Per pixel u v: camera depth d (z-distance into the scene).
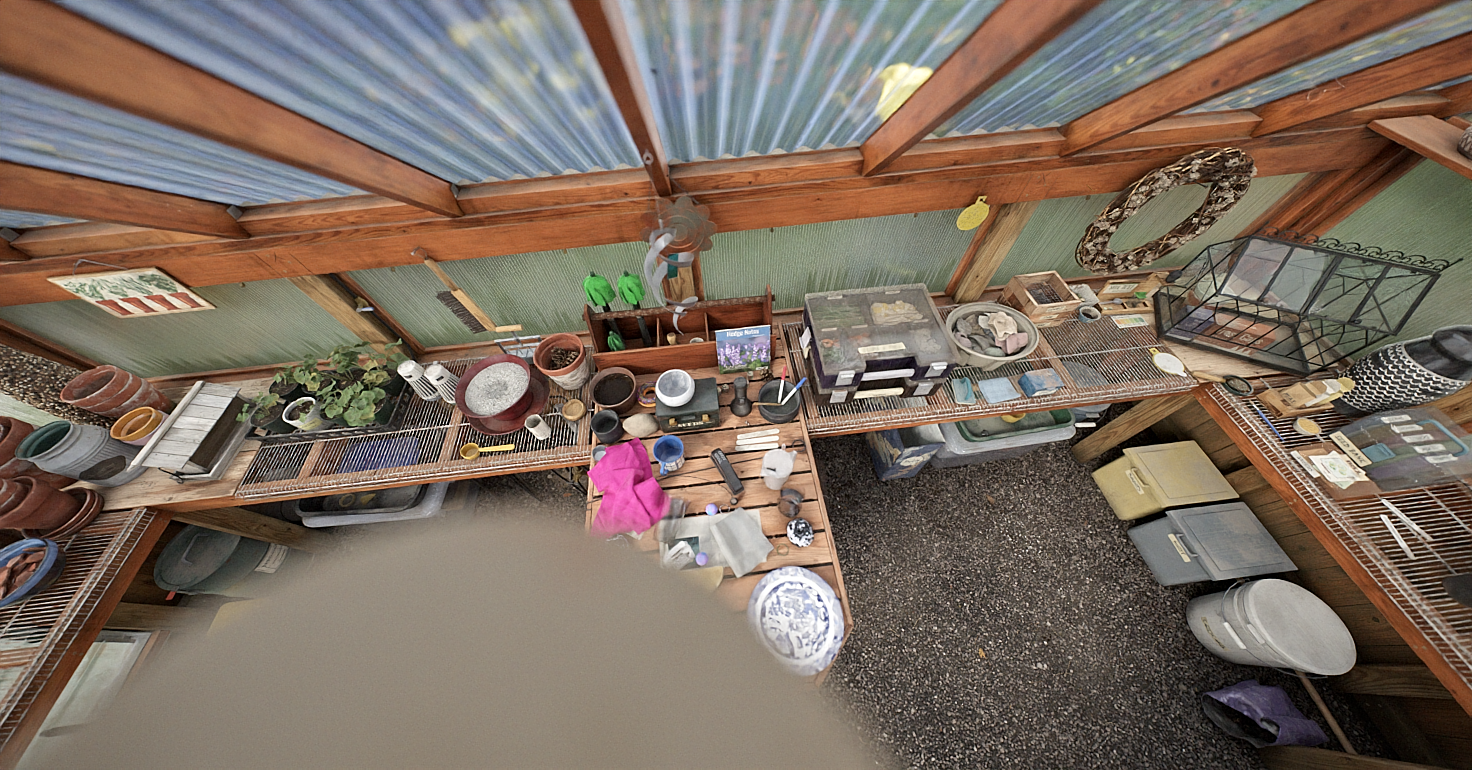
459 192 1.196
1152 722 1.601
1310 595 1.545
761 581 1.172
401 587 0.112
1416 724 1.488
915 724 1.626
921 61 0.819
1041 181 1.320
